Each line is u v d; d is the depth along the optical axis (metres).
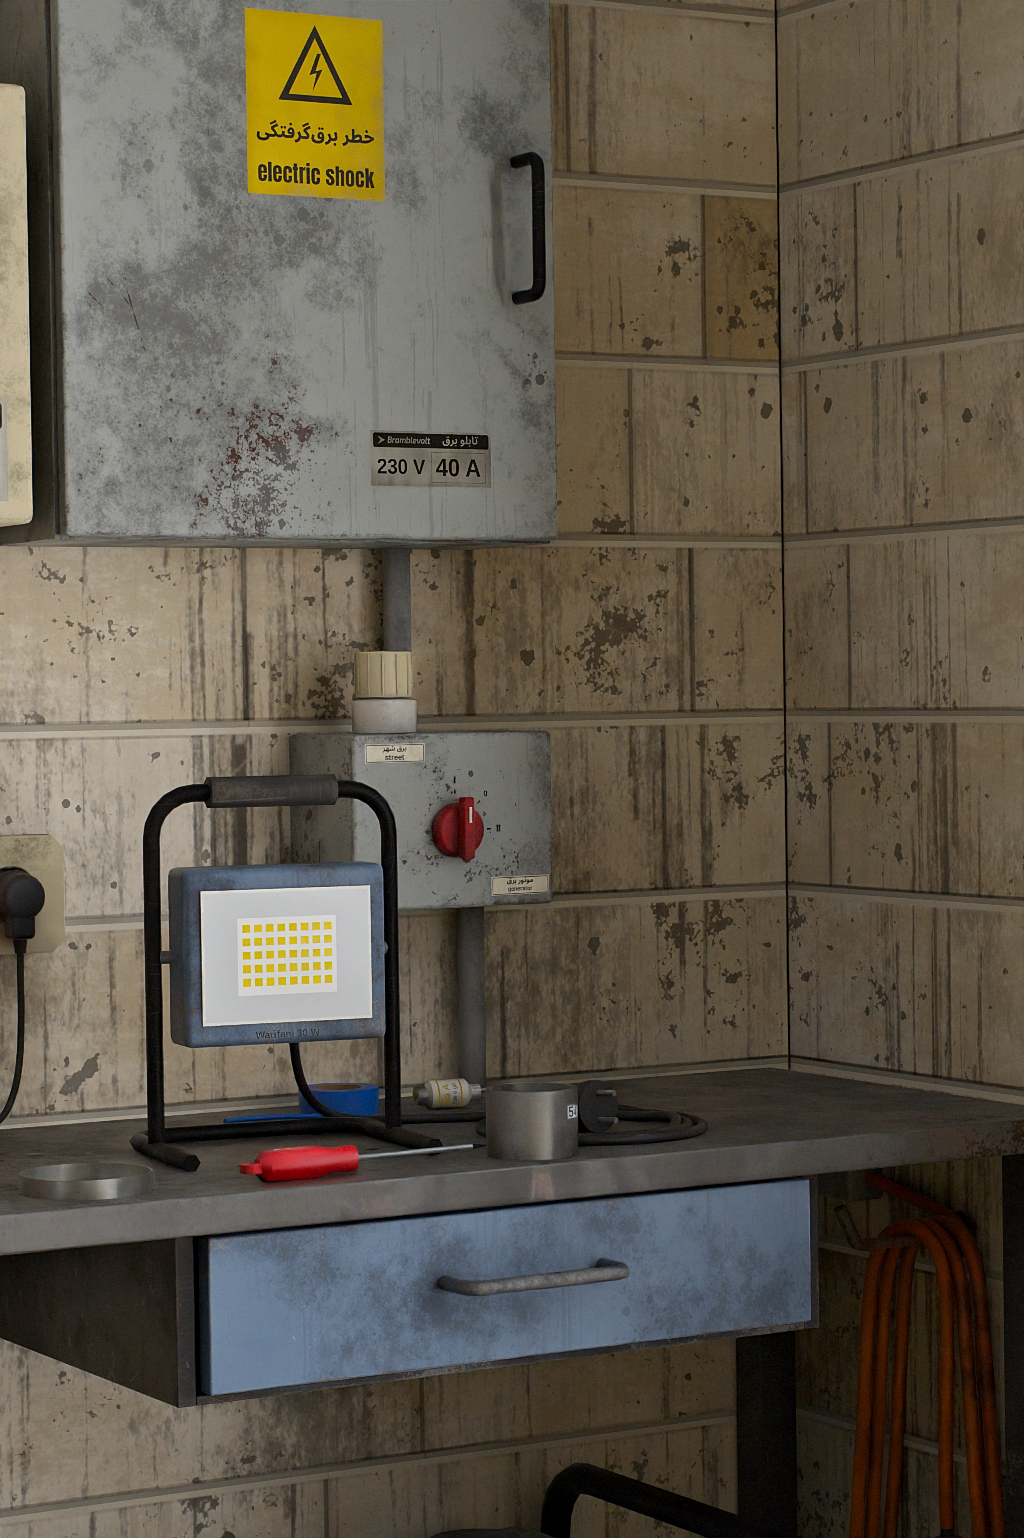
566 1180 2.356
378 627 2.732
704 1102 2.678
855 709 2.839
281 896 2.405
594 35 2.823
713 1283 2.423
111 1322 2.323
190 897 2.382
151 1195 2.227
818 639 2.880
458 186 2.612
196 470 2.509
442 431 2.608
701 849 2.884
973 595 2.704
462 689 2.770
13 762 2.583
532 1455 2.812
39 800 2.593
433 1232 2.313
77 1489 2.616
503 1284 2.298
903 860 2.789
